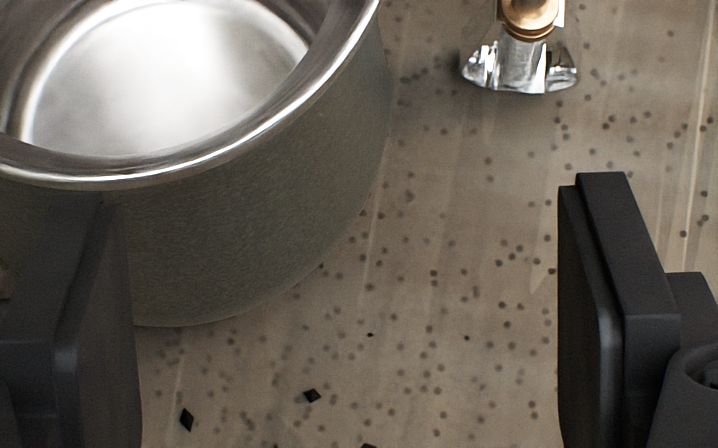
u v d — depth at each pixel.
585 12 0.351
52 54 0.342
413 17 0.351
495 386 0.331
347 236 0.339
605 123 0.344
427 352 0.333
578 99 0.346
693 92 0.346
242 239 0.280
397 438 0.328
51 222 0.191
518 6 0.311
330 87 0.260
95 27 0.344
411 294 0.336
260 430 0.329
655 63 0.348
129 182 0.231
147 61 0.343
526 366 0.332
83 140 0.338
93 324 0.178
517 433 0.328
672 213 0.340
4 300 0.193
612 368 0.167
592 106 0.346
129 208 0.258
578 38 0.333
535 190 0.341
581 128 0.344
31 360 0.166
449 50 0.349
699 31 0.350
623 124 0.345
